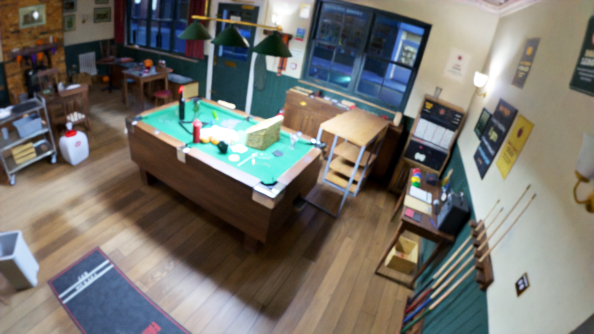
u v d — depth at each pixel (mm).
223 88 4808
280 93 4285
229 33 1983
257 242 2210
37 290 1415
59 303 1421
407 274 2401
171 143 2165
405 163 3339
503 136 1566
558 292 567
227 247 2355
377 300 2106
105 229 2163
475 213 1668
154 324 1570
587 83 683
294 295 2050
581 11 704
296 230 2712
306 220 2869
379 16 3209
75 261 1772
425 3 2727
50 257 1706
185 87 4770
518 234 1004
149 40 5400
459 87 2965
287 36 3715
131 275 1856
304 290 2108
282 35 3812
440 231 1895
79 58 5129
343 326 1857
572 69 817
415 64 3255
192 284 1946
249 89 4517
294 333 1756
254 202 1951
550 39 1073
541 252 767
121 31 5377
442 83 3059
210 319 1727
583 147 528
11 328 1058
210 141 2391
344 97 3810
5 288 1274
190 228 2451
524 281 790
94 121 3864
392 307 2054
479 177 1852
